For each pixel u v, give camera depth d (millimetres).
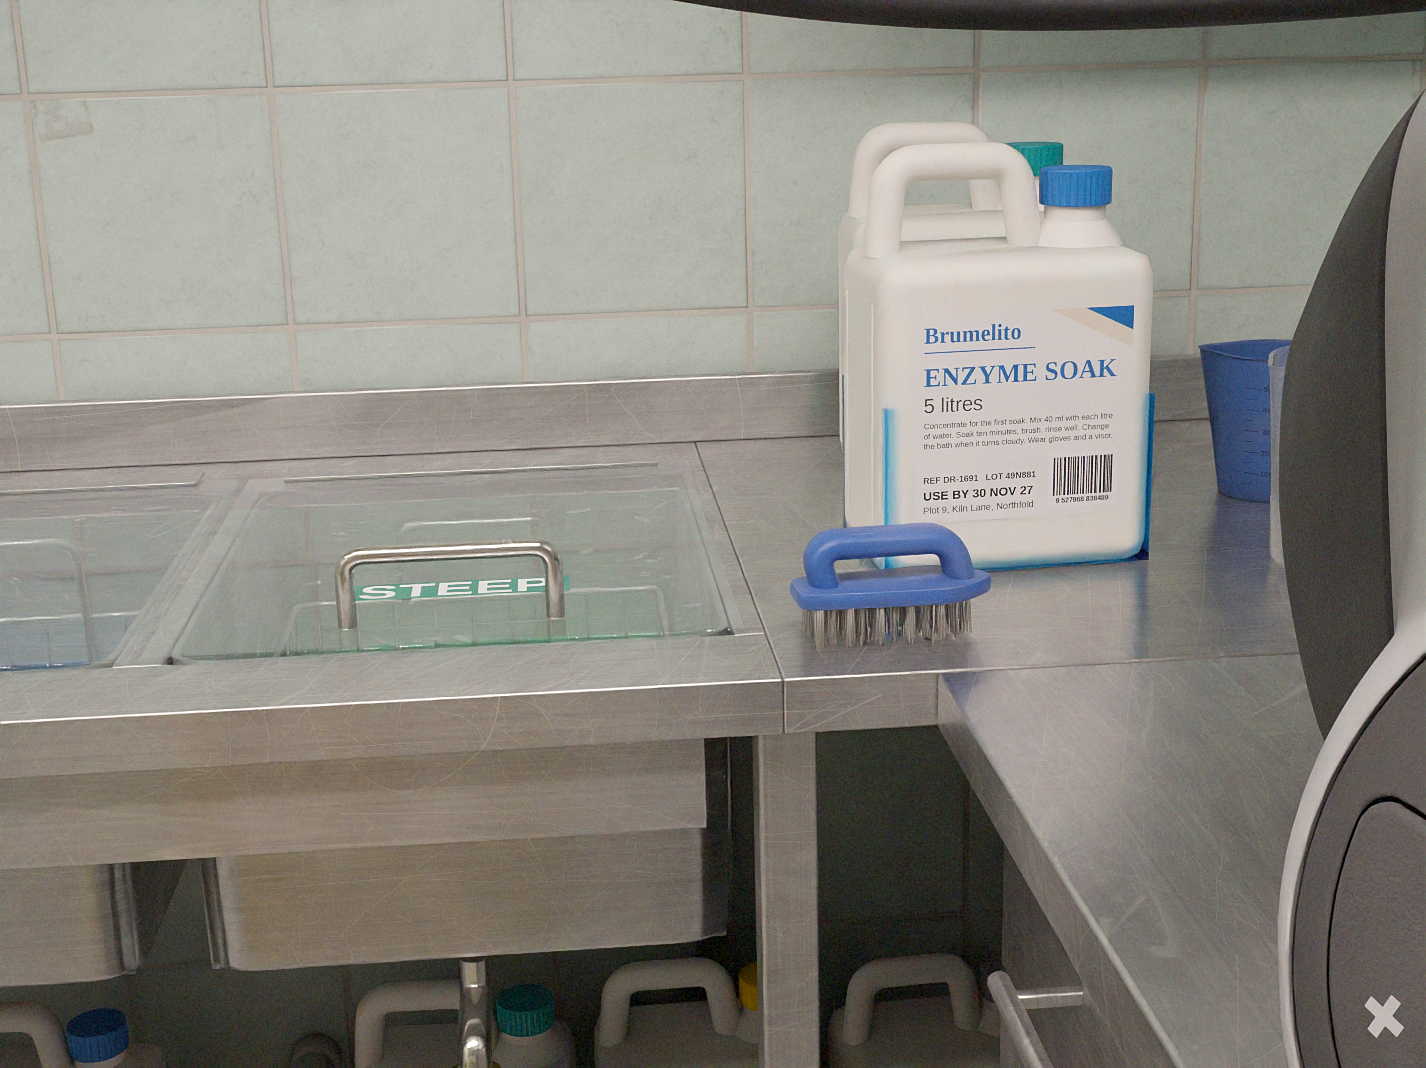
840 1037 1645
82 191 1605
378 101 1607
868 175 1493
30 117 1587
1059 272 1230
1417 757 150
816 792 1137
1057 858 853
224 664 1140
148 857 1107
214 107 1597
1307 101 1678
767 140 1645
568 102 1621
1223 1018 716
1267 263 1714
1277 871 835
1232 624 1165
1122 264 1236
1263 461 1430
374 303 1652
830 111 1643
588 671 1111
